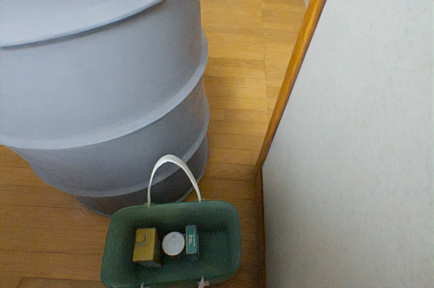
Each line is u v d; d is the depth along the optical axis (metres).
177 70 0.518
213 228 0.931
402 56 0.236
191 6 0.476
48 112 0.419
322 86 0.428
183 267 0.876
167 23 0.423
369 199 0.274
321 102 0.428
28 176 1.038
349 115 0.329
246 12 1.778
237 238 0.714
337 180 0.352
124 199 0.792
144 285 0.560
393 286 0.229
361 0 0.316
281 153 0.692
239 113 1.269
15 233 0.917
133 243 0.826
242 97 1.330
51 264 0.868
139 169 0.668
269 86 1.384
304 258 0.462
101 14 0.322
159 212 0.725
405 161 0.224
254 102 1.314
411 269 0.209
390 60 0.253
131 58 0.407
